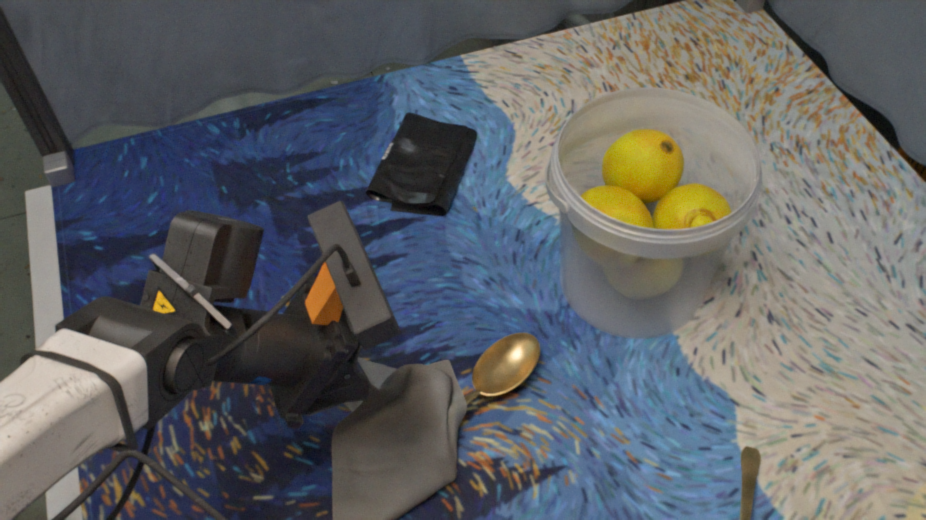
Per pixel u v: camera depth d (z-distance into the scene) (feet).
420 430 2.756
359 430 2.829
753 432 2.836
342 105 3.821
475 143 3.666
